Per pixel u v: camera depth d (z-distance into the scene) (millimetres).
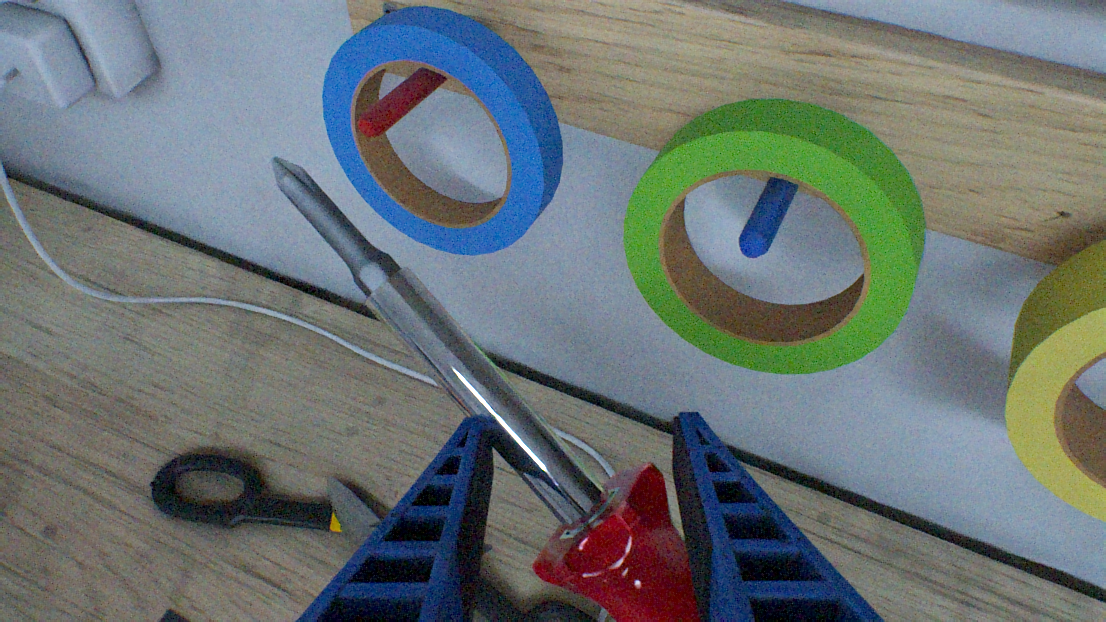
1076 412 302
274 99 487
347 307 621
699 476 148
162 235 669
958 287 371
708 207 401
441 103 430
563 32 345
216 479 498
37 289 593
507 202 353
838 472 503
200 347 559
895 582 453
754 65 318
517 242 482
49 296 589
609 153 405
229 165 556
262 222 589
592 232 449
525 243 480
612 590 161
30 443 516
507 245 369
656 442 509
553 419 520
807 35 301
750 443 521
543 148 332
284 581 459
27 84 467
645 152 394
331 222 168
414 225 386
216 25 464
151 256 611
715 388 497
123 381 543
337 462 504
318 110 477
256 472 489
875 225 281
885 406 445
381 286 165
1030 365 274
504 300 528
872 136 287
